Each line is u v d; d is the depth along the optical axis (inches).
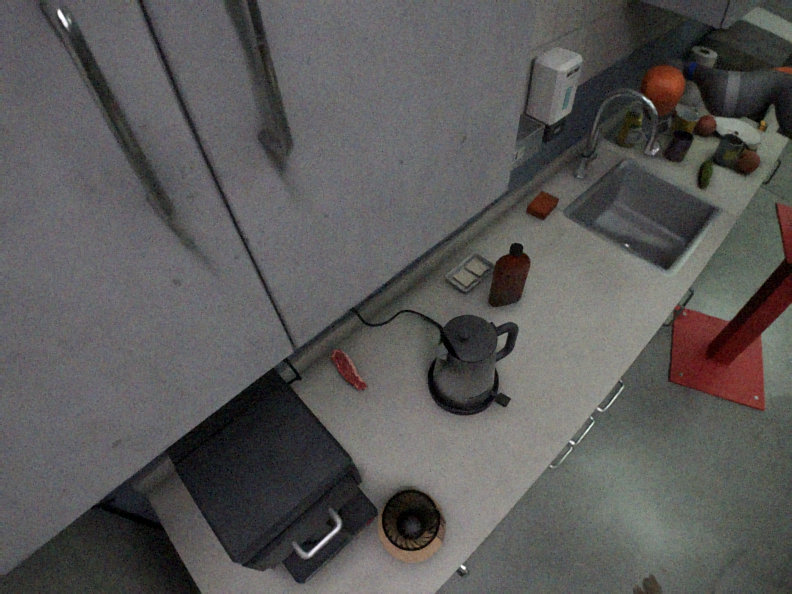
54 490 14.30
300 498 23.24
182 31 9.34
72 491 14.98
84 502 15.76
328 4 11.42
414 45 14.43
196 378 16.50
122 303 12.39
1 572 14.18
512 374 42.79
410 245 21.78
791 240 55.50
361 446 39.44
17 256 9.49
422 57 15.01
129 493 36.93
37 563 20.74
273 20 10.67
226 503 23.23
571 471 70.79
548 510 67.46
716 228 52.89
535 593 60.60
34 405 11.98
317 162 14.57
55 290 10.67
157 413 16.04
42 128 8.43
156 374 14.92
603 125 63.23
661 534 63.69
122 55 8.75
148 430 16.20
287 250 15.99
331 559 34.02
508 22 16.98
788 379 76.84
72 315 11.41
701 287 91.13
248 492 23.54
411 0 13.20
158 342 14.19
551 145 56.05
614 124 65.96
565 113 45.19
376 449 39.20
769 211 104.12
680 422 74.09
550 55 41.10
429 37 14.66
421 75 15.51
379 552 34.17
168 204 10.07
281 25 10.90
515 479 36.91
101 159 9.74
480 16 15.70
